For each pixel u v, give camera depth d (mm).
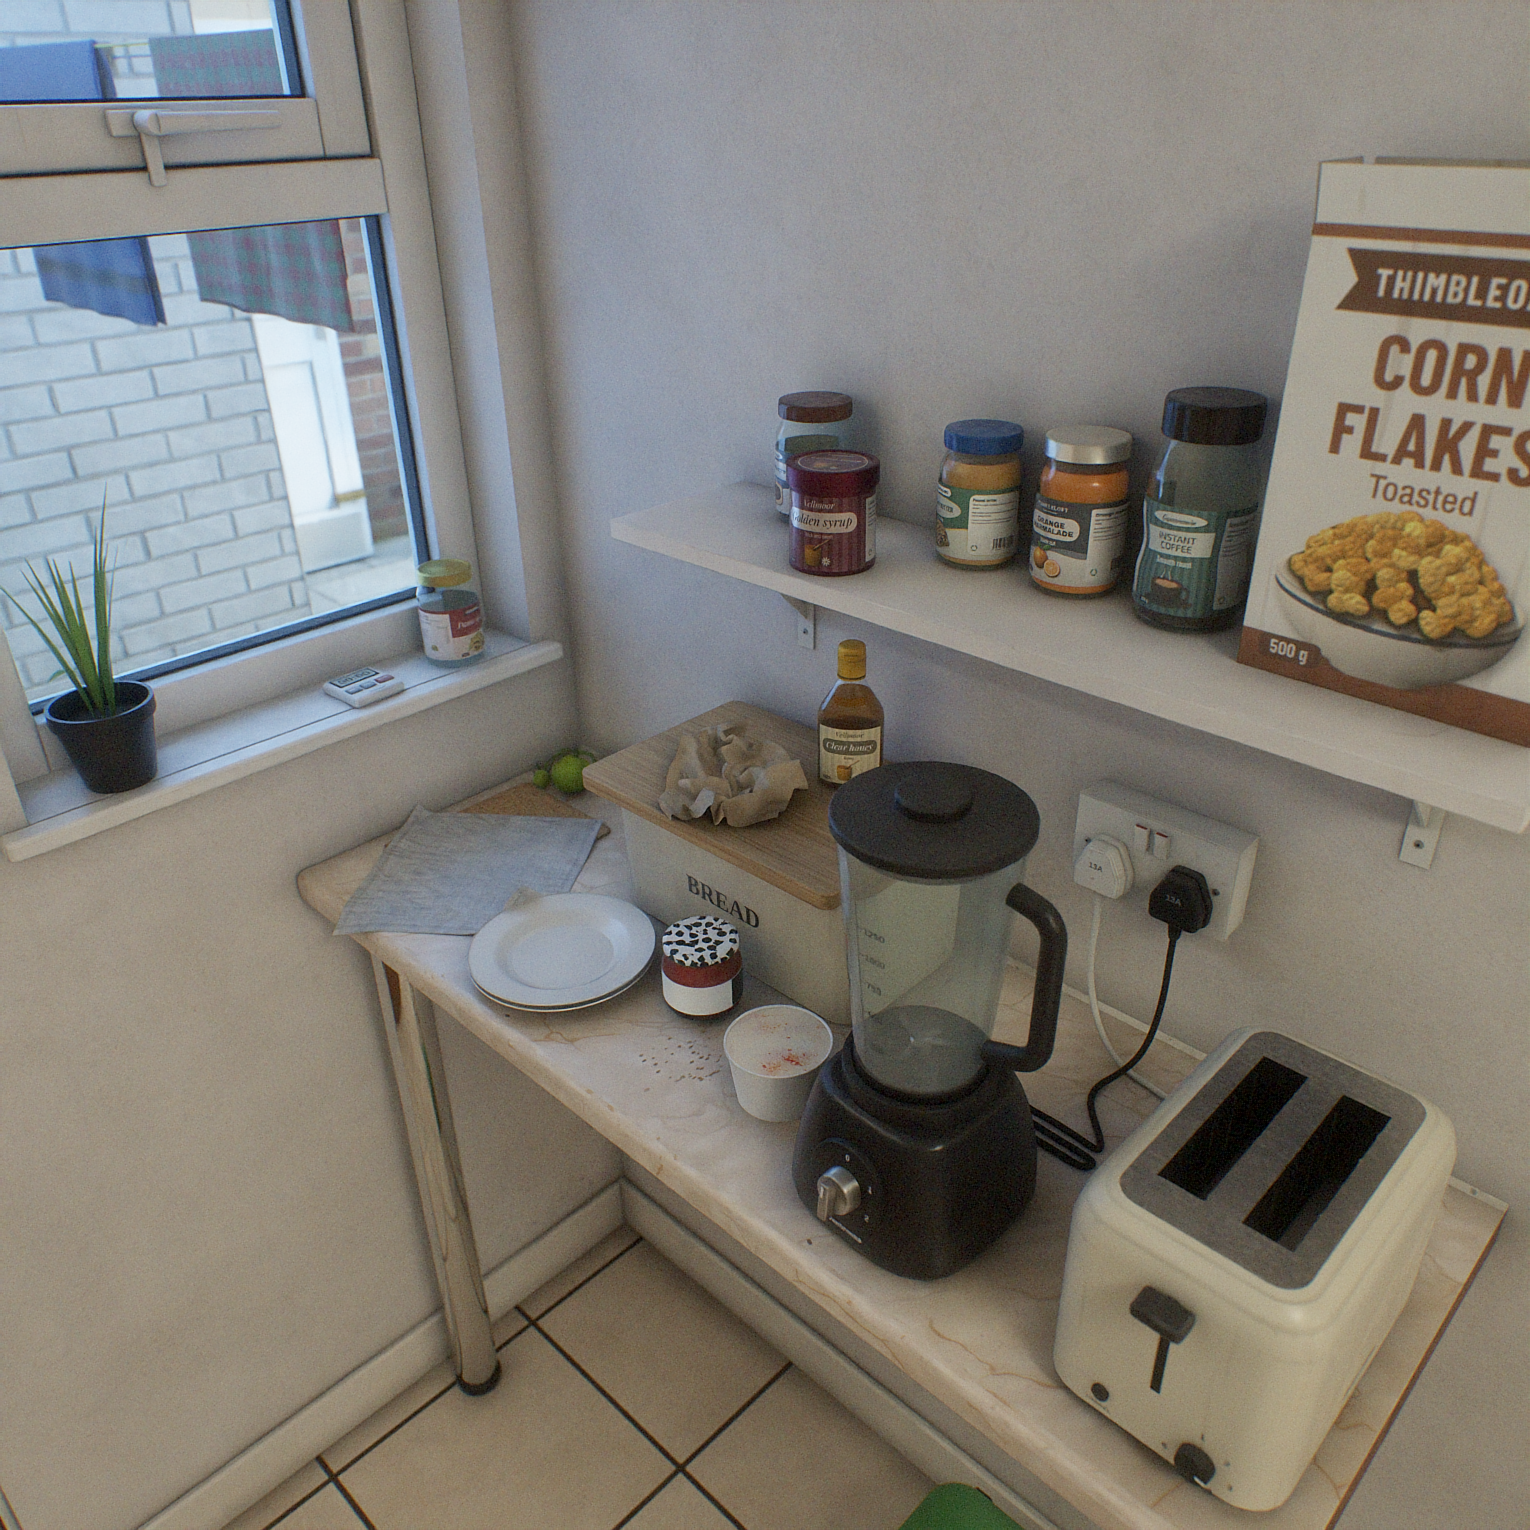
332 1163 1638
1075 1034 1186
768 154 1136
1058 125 938
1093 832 1104
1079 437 959
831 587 1027
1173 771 1069
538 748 1663
